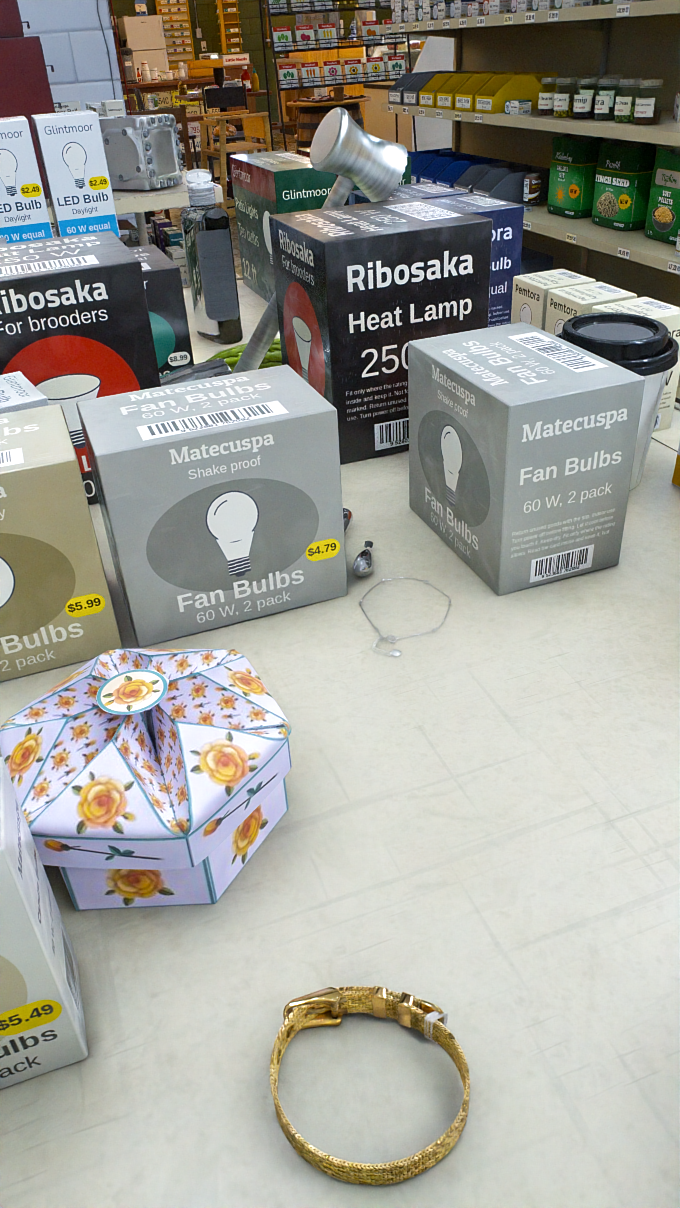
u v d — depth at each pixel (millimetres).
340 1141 261
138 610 468
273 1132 264
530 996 296
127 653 380
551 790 374
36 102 1919
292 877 344
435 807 370
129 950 320
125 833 301
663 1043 279
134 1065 284
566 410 452
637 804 365
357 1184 250
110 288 566
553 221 3211
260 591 490
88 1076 282
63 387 587
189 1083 278
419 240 601
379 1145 259
